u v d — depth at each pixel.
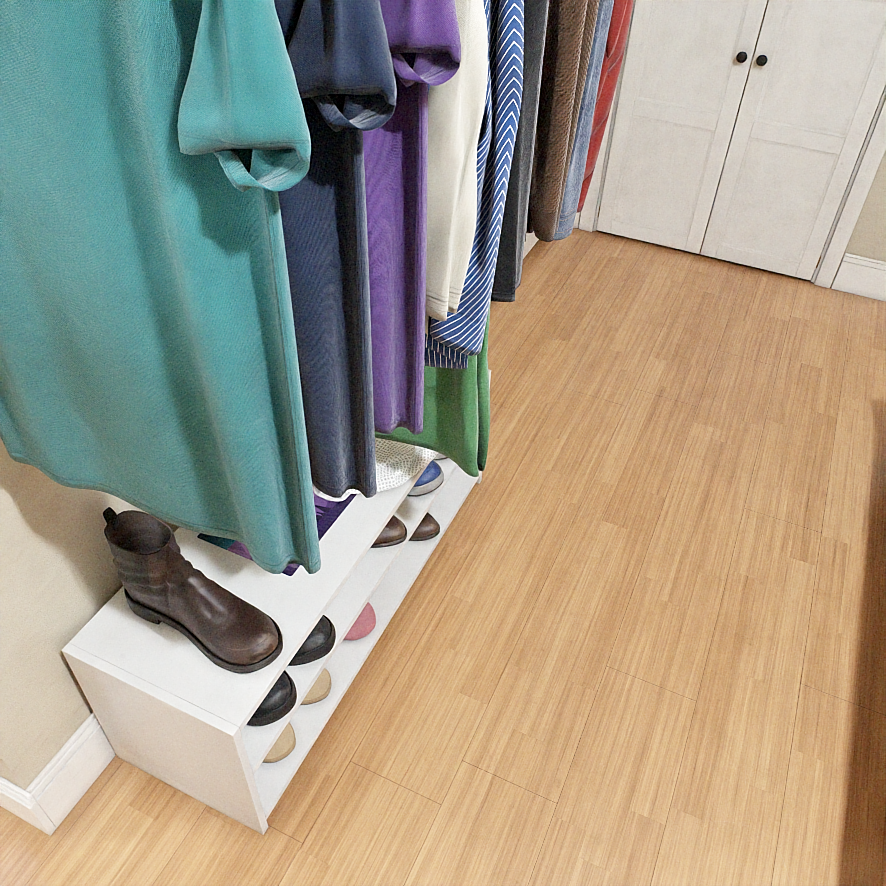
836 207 2.689
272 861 1.361
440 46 0.691
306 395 0.829
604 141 2.889
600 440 2.206
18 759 1.262
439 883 1.344
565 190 1.301
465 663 1.665
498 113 0.878
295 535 0.817
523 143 1.043
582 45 1.115
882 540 1.960
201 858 1.361
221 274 0.615
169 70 0.510
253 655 1.207
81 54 0.534
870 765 1.523
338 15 0.565
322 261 0.735
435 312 0.950
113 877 1.333
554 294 2.772
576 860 1.378
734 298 2.792
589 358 2.494
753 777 1.499
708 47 2.565
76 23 0.520
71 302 0.705
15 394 0.848
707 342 2.582
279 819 1.415
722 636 1.735
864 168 2.579
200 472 0.807
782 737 1.562
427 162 0.784
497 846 1.392
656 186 2.916
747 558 1.903
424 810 1.435
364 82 0.600
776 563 1.894
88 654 1.243
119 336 0.704
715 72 2.601
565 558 1.886
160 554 1.177
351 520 1.472
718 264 2.970
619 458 2.153
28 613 1.184
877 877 1.370
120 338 0.705
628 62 2.691
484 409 1.274
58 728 1.332
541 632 1.729
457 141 0.806
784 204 2.762
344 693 1.568
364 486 0.913
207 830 1.396
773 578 1.860
